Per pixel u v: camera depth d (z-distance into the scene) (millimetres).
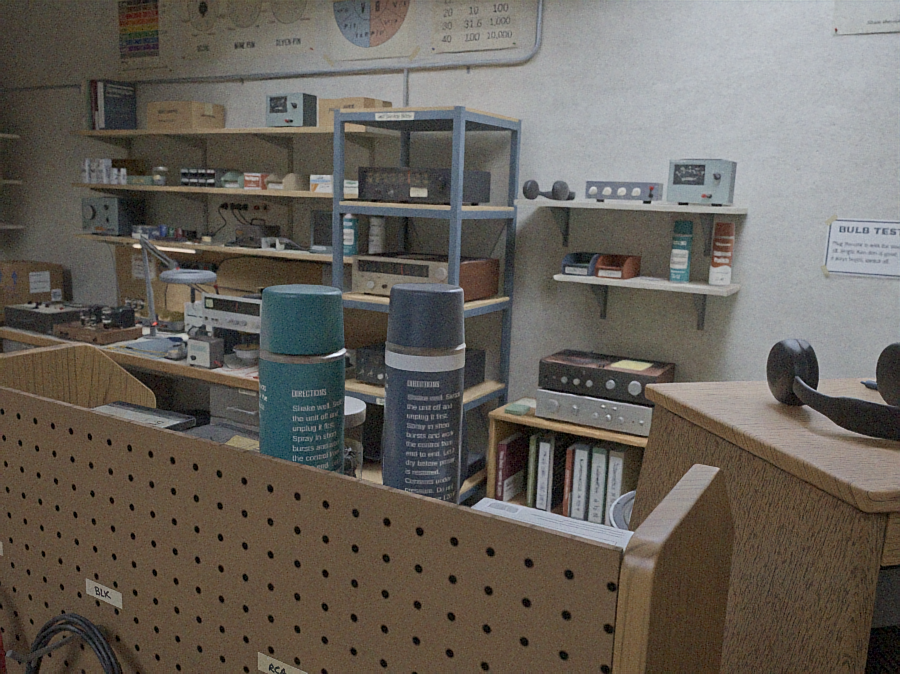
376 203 2837
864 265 2514
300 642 572
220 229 3904
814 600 692
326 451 604
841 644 661
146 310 3962
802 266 2608
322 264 3598
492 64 3071
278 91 3629
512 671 482
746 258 2694
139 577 659
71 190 4491
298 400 588
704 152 2716
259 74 3644
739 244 2699
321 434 599
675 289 2611
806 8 2500
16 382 853
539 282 3096
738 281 2717
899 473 667
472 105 3139
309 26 3486
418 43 3224
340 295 603
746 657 786
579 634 455
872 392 958
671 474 920
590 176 2933
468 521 483
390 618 526
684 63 2709
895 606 858
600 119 2884
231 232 3901
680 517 475
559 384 2798
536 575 464
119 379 966
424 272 2867
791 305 2642
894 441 758
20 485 731
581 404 2766
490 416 2917
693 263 2786
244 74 3695
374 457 3116
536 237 3077
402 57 3271
